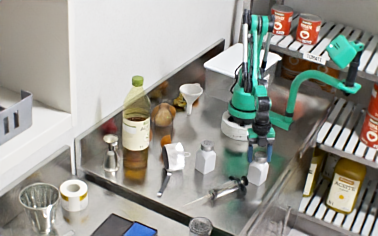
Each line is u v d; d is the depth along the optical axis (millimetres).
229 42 2388
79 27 1373
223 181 1548
